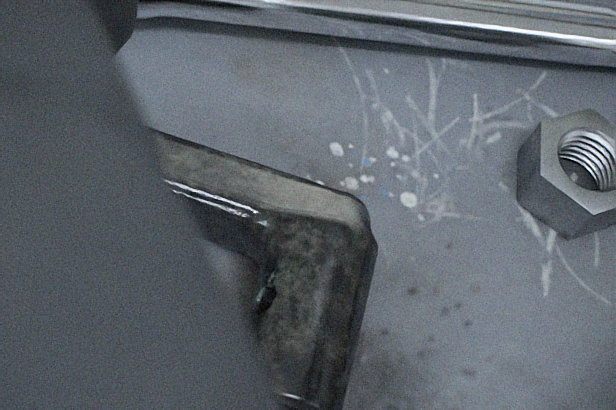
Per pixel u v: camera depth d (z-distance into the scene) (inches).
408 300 10.94
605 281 11.61
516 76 12.65
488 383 10.72
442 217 11.50
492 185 11.85
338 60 12.15
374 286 10.93
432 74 12.37
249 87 11.70
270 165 11.31
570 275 11.54
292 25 11.59
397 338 10.72
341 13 11.56
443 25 11.85
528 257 11.52
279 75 11.87
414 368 10.61
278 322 9.40
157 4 11.12
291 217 9.96
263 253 10.05
